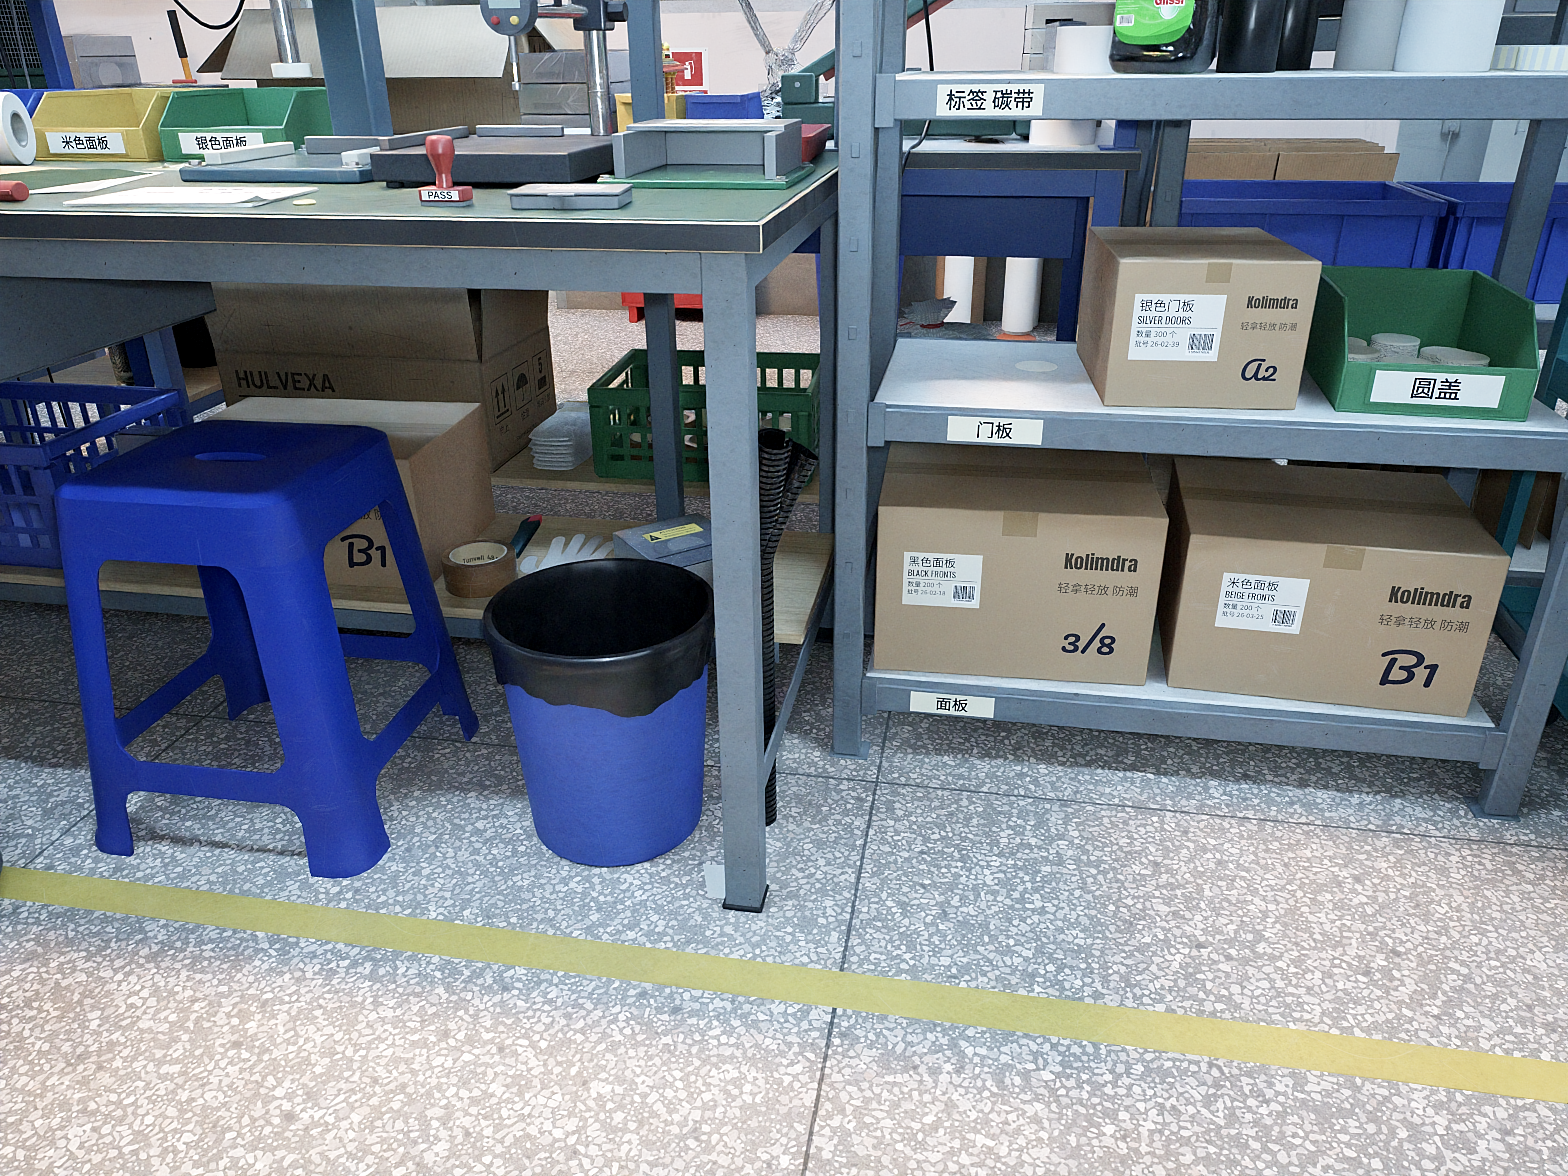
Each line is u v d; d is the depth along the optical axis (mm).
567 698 1248
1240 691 1488
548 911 1306
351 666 1832
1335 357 1352
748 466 1072
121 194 1147
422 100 2100
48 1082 1095
